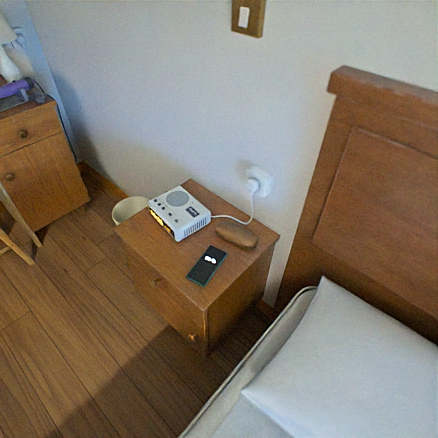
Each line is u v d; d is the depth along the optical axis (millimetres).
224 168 1131
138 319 1466
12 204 1509
